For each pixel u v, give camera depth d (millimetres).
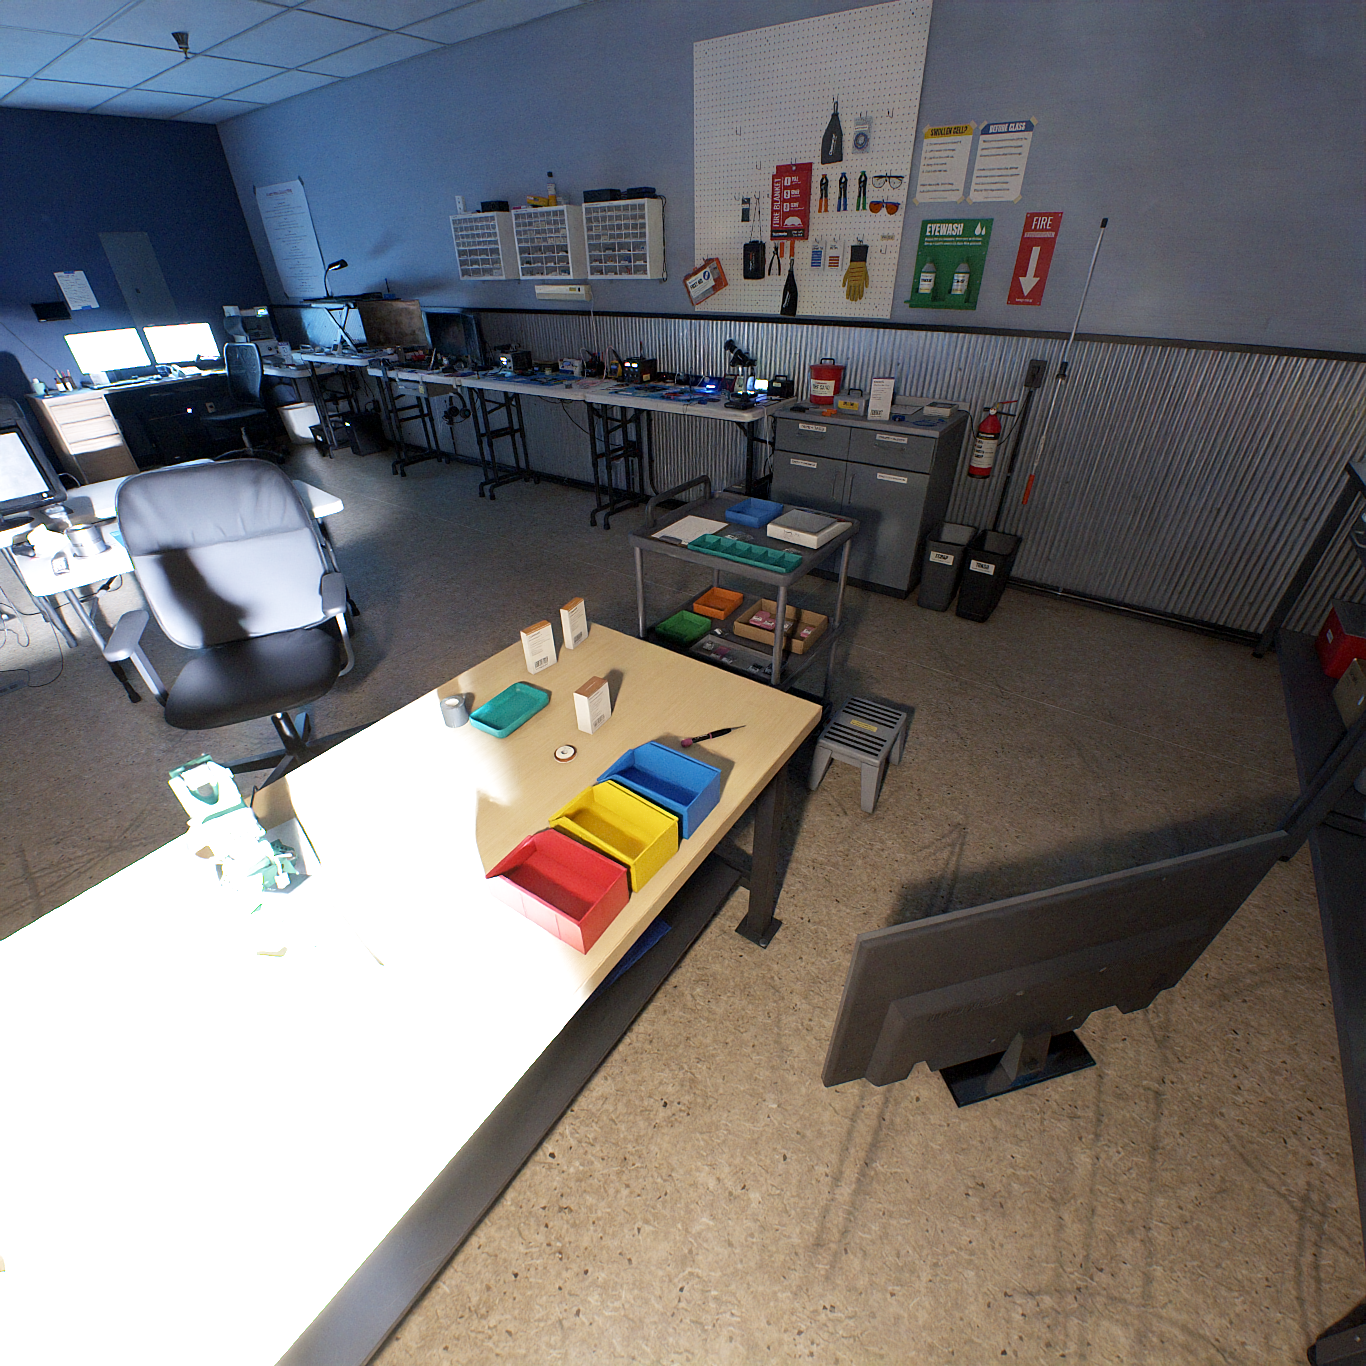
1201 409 2632
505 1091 750
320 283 5749
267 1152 669
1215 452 2670
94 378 5248
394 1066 745
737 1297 1106
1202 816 2048
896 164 2836
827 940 1706
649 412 4277
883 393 2914
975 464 3147
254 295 6237
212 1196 635
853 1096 1382
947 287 2970
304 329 6227
